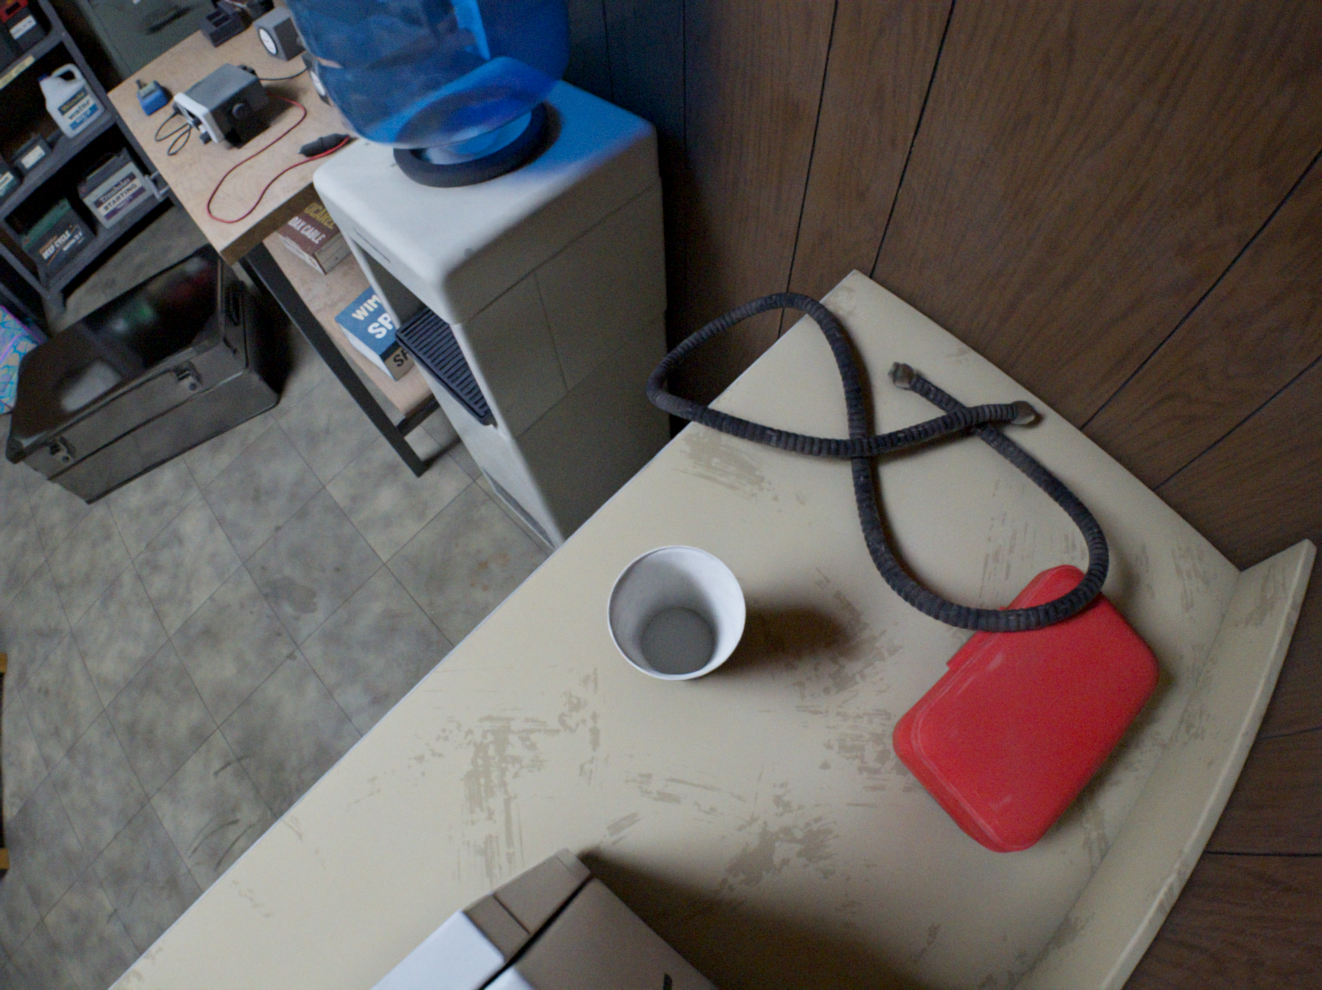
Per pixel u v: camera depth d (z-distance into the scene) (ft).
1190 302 1.345
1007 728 1.338
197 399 5.000
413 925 1.389
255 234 2.742
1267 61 0.816
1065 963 1.168
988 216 1.675
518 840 1.490
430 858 1.467
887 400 1.997
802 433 1.954
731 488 1.885
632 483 1.900
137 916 3.632
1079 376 1.808
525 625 1.731
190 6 4.881
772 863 1.452
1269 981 0.659
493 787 1.548
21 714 4.300
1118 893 1.207
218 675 4.530
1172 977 0.890
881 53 1.529
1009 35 1.233
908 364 2.054
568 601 1.757
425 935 1.379
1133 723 1.533
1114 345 1.630
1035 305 1.765
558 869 1.221
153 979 1.257
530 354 2.626
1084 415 1.893
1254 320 1.220
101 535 5.087
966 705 1.368
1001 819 1.252
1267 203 1.017
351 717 4.407
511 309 2.345
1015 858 1.411
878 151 1.797
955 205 1.736
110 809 4.001
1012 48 1.253
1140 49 1.021
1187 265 1.288
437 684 1.664
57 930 3.470
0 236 5.852
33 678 4.458
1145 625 1.650
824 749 1.568
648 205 2.545
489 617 1.743
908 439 1.822
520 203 2.071
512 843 1.486
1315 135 0.829
